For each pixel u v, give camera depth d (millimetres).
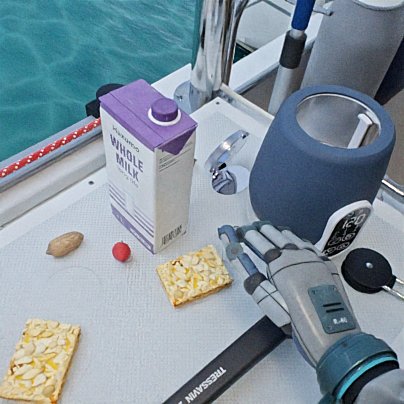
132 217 575
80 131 673
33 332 501
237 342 487
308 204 501
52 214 620
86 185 656
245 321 547
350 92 524
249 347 484
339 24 1052
